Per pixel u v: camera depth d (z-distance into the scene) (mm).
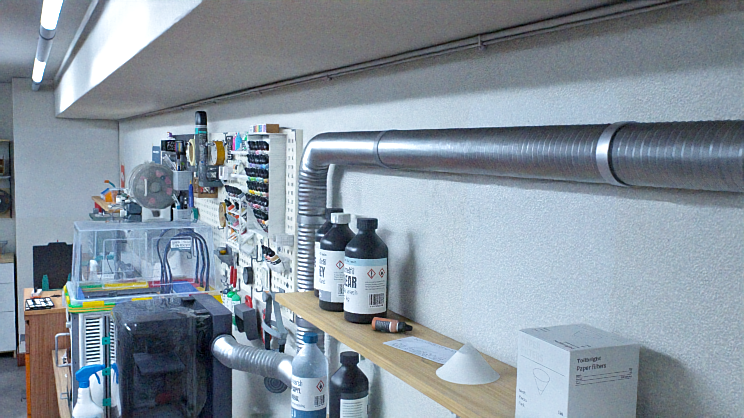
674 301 861
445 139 1147
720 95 798
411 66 1429
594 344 845
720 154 689
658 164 758
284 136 2053
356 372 1564
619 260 939
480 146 1056
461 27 1138
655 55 879
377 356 1193
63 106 4361
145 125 4554
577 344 843
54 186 5640
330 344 1845
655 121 881
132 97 3019
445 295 1332
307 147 1697
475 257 1240
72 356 2551
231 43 1373
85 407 2431
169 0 1191
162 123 3997
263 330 2243
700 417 831
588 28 981
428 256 1385
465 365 1073
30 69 4854
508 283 1157
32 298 3746
